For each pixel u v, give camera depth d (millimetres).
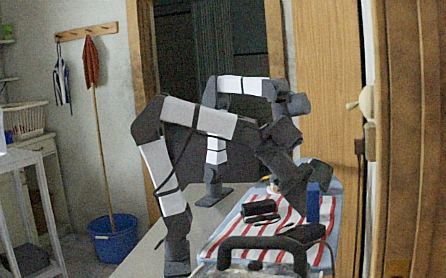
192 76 5277
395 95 520
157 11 5259
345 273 1918
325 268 870
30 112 3019
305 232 994
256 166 3298
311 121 1829
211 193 1492
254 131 951
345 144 1799
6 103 3182
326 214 1162
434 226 534
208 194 1502
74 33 2778
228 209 1398
